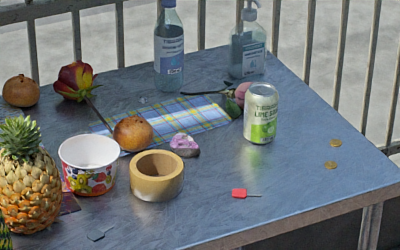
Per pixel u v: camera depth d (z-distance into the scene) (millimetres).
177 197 1722
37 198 1564
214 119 1940
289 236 2696
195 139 1880
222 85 2058
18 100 1934
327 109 1982
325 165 1808
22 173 1551
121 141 1816
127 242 1613
